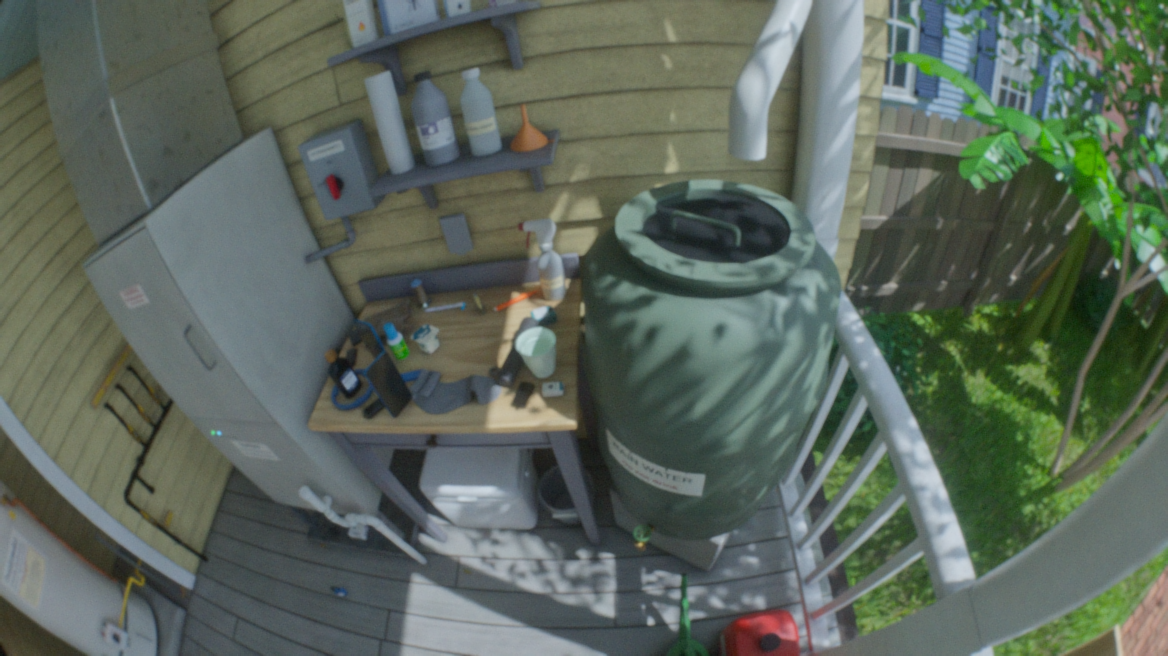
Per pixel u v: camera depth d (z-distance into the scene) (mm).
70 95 287
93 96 325
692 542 1252
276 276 969
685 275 653
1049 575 232
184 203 616
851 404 932
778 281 668
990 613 317
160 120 527
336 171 956
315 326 1144
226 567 1340
